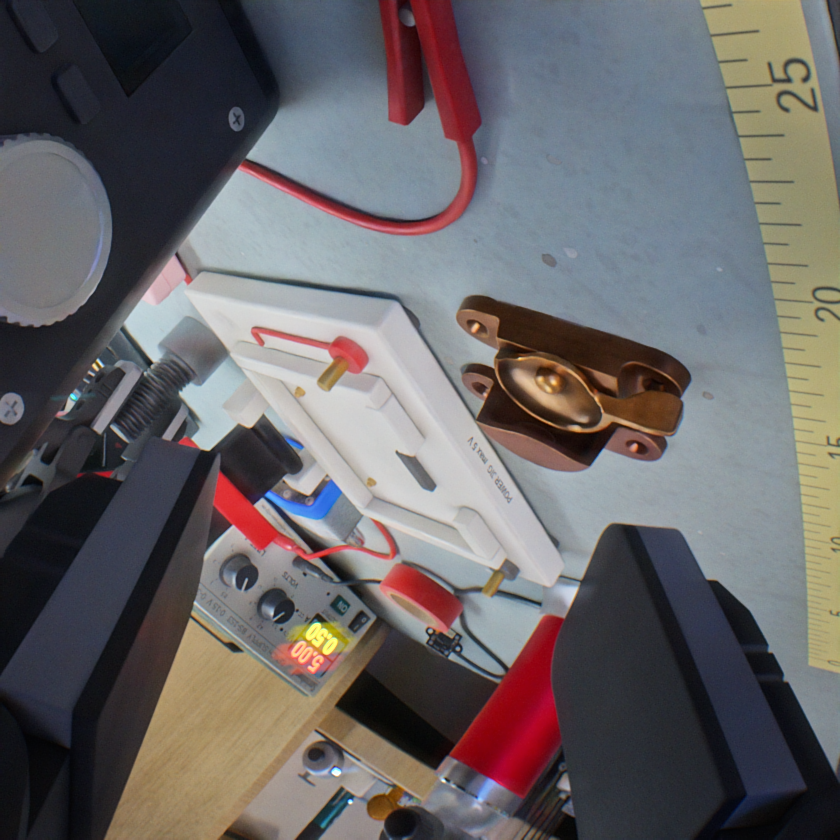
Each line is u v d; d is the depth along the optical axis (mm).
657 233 146
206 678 657
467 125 155
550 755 243
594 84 135
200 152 171
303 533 573
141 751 604
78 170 123
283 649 528
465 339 220
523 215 170
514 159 161
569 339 178
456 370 236
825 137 107
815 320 129
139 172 156
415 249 208
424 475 262
